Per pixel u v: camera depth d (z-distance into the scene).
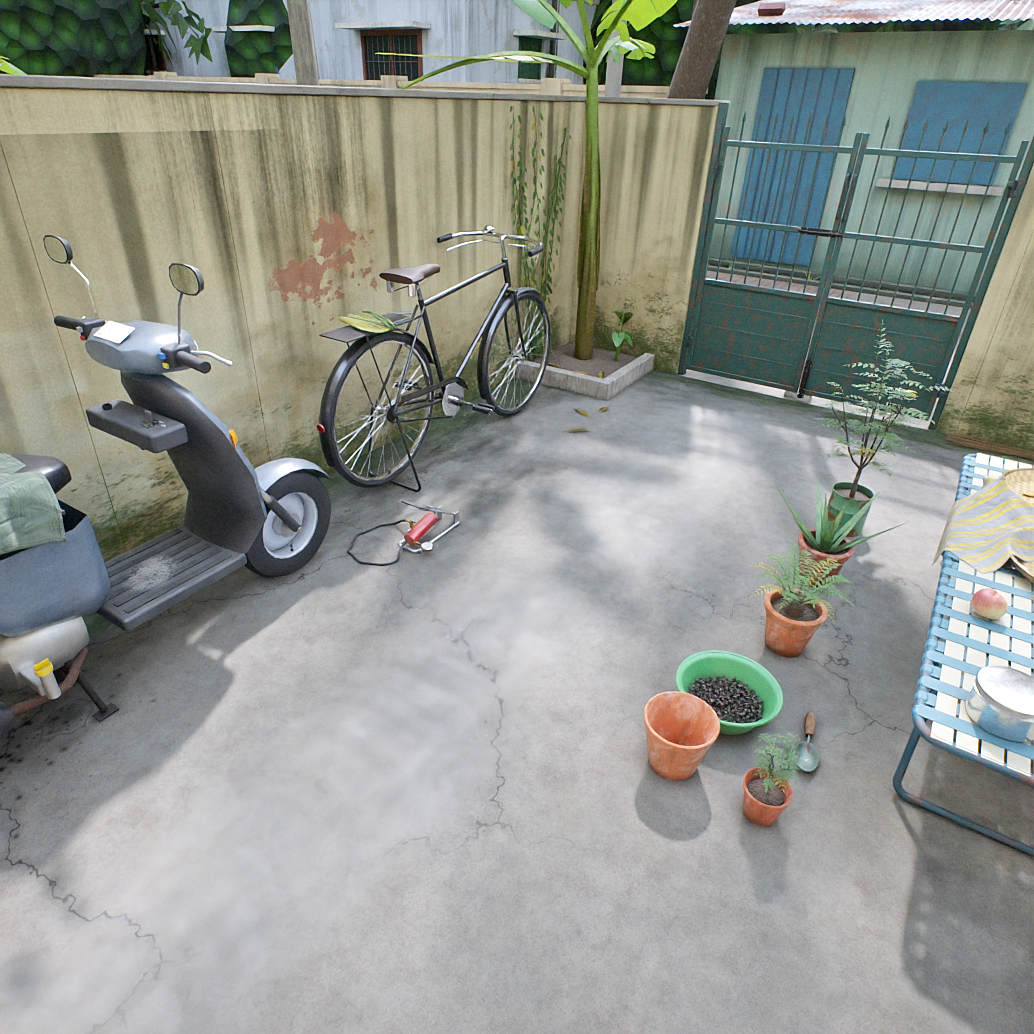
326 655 2.323
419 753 1.988
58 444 2.306
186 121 2.342
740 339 4.504
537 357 4.833
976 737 1.560
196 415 1.988
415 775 1.923
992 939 1.584
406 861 1.707
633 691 2.219
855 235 3.904
